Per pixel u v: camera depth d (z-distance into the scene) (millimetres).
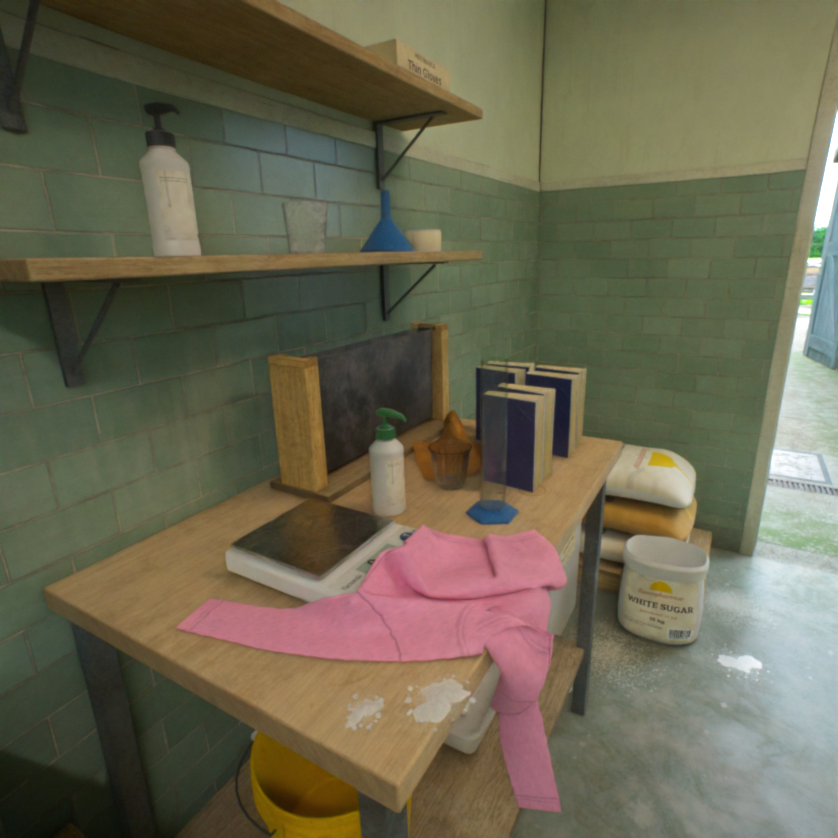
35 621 743
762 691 1535
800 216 1837
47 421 723
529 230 2209
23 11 655
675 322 2124
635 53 1958
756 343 2002
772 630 1777
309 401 939
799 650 1688
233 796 1041
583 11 2006
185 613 680
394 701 538
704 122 1908
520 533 854
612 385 2316
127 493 835
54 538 749
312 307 1147
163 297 846
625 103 2015
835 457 3218
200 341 916
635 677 1594
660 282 2113
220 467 987
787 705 1489
